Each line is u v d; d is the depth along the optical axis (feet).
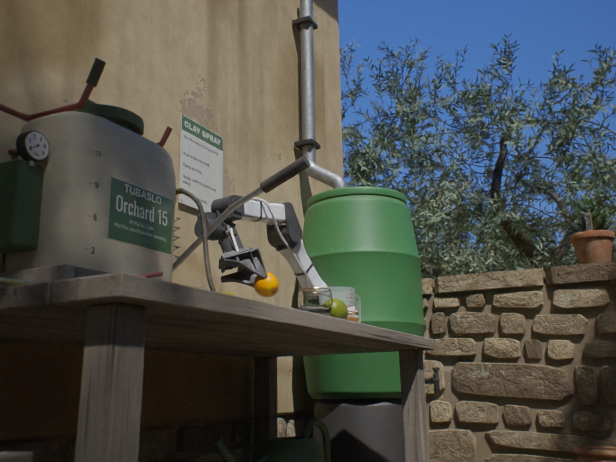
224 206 5.977
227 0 8.462
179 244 6.946
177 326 4.248
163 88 7.053
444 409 8.941
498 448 8.600
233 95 8.287
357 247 8.113
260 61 9.025
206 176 7.478
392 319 7.946
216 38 8.111
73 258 4.301
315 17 10.877
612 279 8.365
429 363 9.165
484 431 8.715
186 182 7.131
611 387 8.111
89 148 4.516
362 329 5.374
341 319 5.038
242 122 8.396
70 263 4.286
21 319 3.660
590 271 8.430
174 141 7.098
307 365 8.325
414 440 6.662
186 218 7.108
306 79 9.761
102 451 2.960
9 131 5.269
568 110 23.013
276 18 9.615
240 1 8.750
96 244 4.434
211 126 7.762
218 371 7.292
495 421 8.634
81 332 4.472
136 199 4.809
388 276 8.077
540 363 8.572
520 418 8.499
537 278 8.726
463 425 8.848
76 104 4.648
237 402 7.546
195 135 7.392
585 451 7.267
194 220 7.230
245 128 8.443
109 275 3.026
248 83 8.658
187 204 7.097
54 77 5.746
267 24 9.344
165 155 5.225
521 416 8.496
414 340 6.495
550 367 8.455
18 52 5.452
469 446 8.704
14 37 5.440
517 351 8.680
